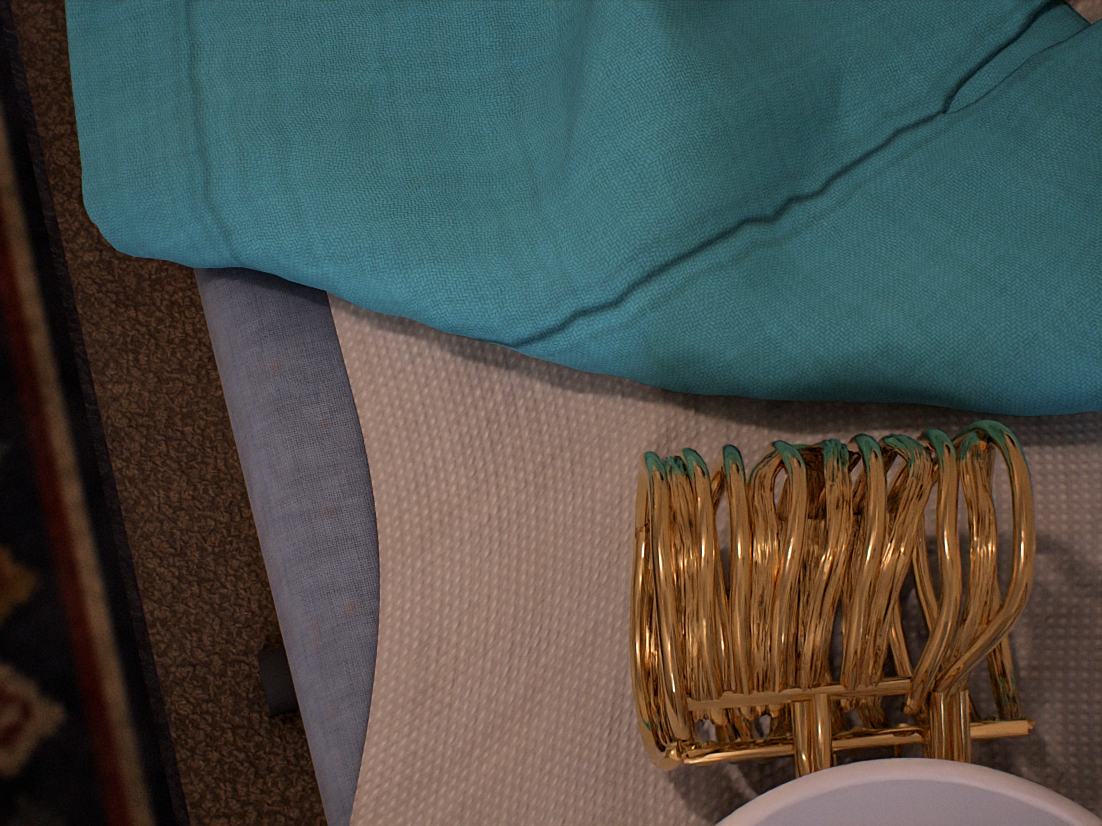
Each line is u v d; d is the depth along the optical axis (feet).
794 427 1.785
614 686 1.713
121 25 1.919
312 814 4.674
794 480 1.594
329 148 1.821
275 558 1.769
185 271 5.099
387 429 1.783
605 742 1.698
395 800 1.683
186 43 1.892
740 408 1.789
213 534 4.884
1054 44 1.876
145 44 1.904
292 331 1.818
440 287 1.775
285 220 1.801
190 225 1.826
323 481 1.774
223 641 4.802
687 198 1.757
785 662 1.577
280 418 1.793
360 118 1.840
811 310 1.756
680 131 1.766
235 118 1.844
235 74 1.867
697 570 1.572
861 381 1.744
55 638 4.788
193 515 4.899
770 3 1.864
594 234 1.762
